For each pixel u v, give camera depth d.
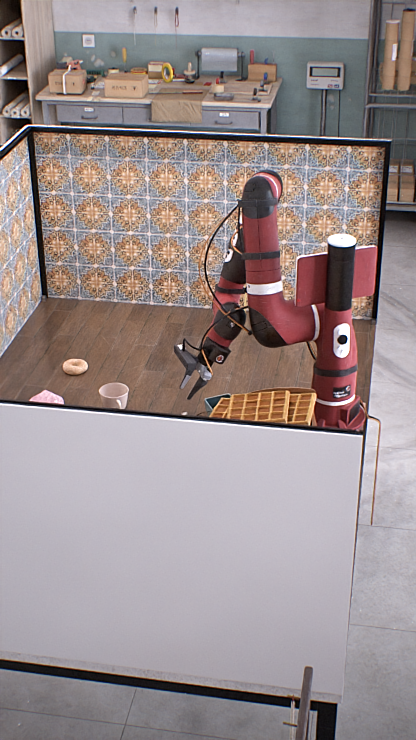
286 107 7.639
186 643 2.404
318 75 7.357
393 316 6.068
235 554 2.250
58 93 7.263
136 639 2.428
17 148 3.797
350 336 3.216
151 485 2.202
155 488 2.204
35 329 3.983
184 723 3.506
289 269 3.969
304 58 7.446
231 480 2.158
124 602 2.378
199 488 2.183
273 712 3.541
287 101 7.617
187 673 2.451
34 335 3.941
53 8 7.599
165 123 7.169
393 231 7.173
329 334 3.203
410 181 7.191
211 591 2.314
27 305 4.044
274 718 3.518
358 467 2.084
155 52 7.618
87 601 2.398
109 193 3.956
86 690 3.638
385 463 4.792
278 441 2.090
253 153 3.775
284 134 7.739
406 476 4.702
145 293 4.134
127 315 4.073
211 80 7.502
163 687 2.511
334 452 2.078
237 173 3.823
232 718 3.521
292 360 3.744
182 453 2.148
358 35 7.305
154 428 2.130
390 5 7.171
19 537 2.342
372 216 3.807
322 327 3.229
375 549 4.268
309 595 2.267
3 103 7.489
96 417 2.144
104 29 7.605
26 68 7.487
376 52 7.296
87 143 3.875
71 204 4.007
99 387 3.601
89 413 2.142
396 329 5.928
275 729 3.478
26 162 3.902
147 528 2.261
